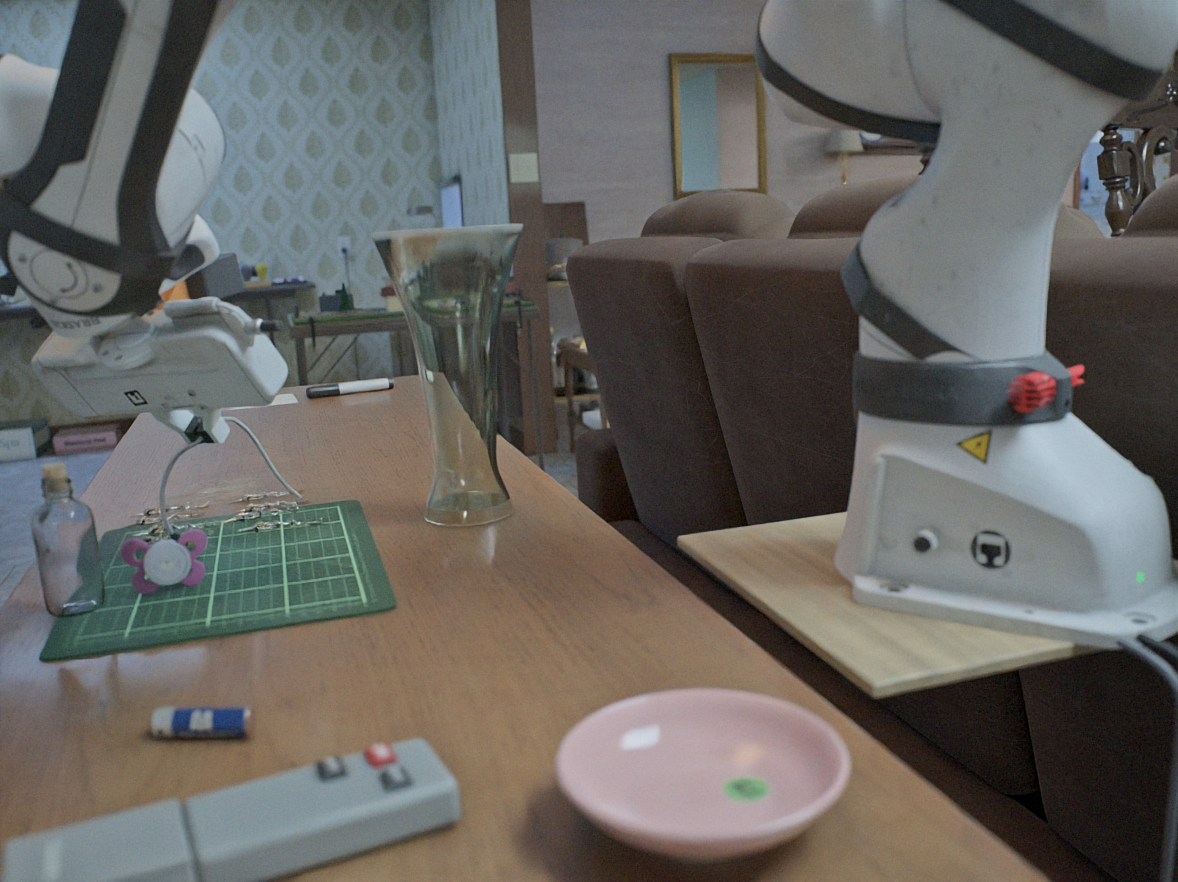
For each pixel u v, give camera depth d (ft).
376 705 1.747
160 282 1.945
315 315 11.729
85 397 2.629
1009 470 1.872
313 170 18.408
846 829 1.318
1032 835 3.107
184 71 1.666
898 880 1.208
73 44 1.623
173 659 1.982
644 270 4.786
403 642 2.013
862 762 1.478
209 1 1.609
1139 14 1.624
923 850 1.262
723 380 4.295
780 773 1.390
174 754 1.606
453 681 1.826
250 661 1.956
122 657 2.003
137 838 1.253
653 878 1.242
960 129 1.812
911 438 1.984
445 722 1.674
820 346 3.374
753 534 2.479
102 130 1.704
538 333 14.476
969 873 1.211
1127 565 1.798
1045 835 3.104
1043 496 1.832
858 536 2.070
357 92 18.376
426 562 2.496
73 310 1.915
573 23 19.276
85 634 2.113
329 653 1.977
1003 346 1.921
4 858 1.219
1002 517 1.875
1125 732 2.530
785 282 3.506
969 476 1.903
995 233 1.864
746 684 1.751
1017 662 1.735
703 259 4.193
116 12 1.588
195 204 2.081
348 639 2.042
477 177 15.999
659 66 19.921
